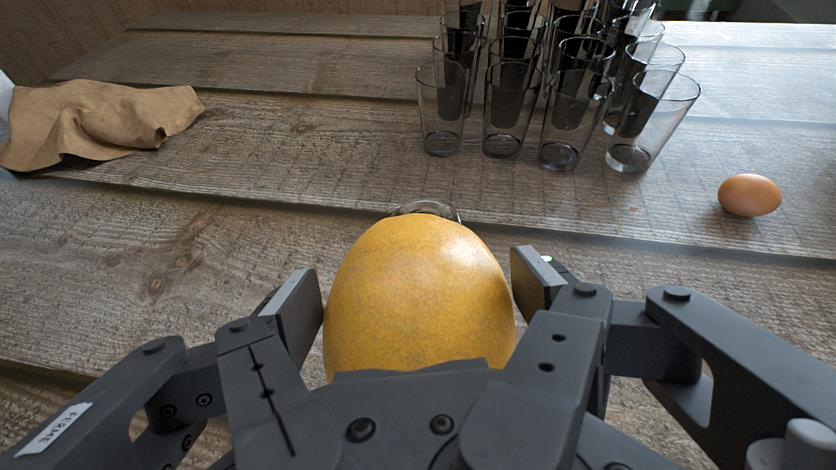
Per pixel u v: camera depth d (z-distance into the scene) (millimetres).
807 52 628
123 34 826
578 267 371
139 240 422
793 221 395
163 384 86
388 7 1038
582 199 431
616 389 295
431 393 65
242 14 871
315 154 510
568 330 68
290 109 589
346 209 439
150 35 815
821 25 691
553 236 398
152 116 528
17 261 411
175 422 88
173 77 680
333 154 508
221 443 283
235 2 1108
